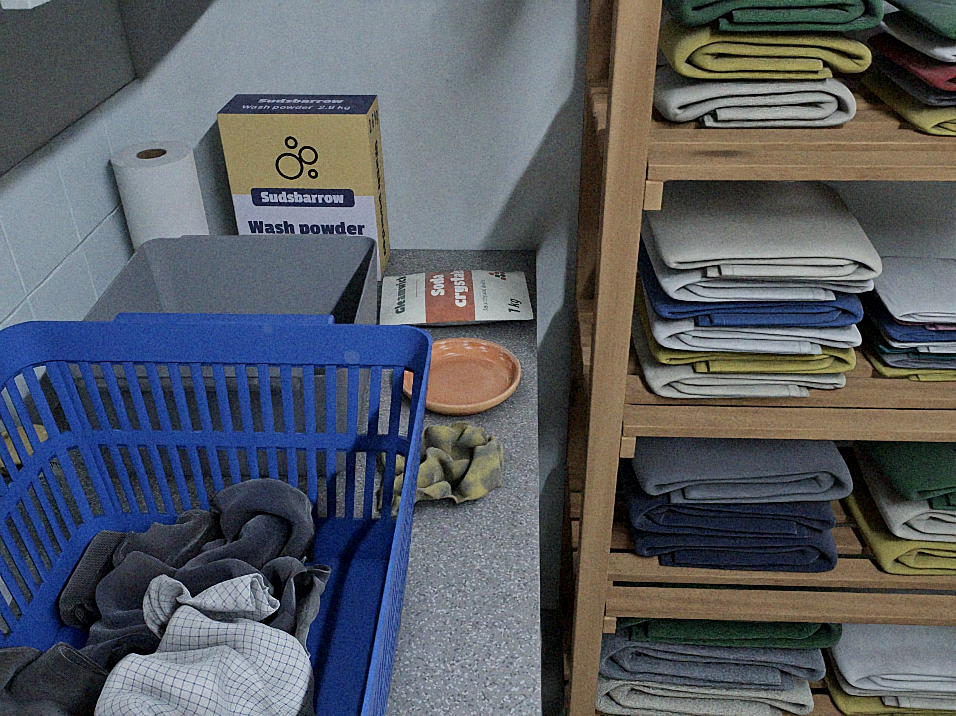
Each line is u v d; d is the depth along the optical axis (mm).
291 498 780
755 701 1558
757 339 1143
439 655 780
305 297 1215
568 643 1718
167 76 1341
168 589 580
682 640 1463
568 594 1863
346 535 862
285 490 783
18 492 767
